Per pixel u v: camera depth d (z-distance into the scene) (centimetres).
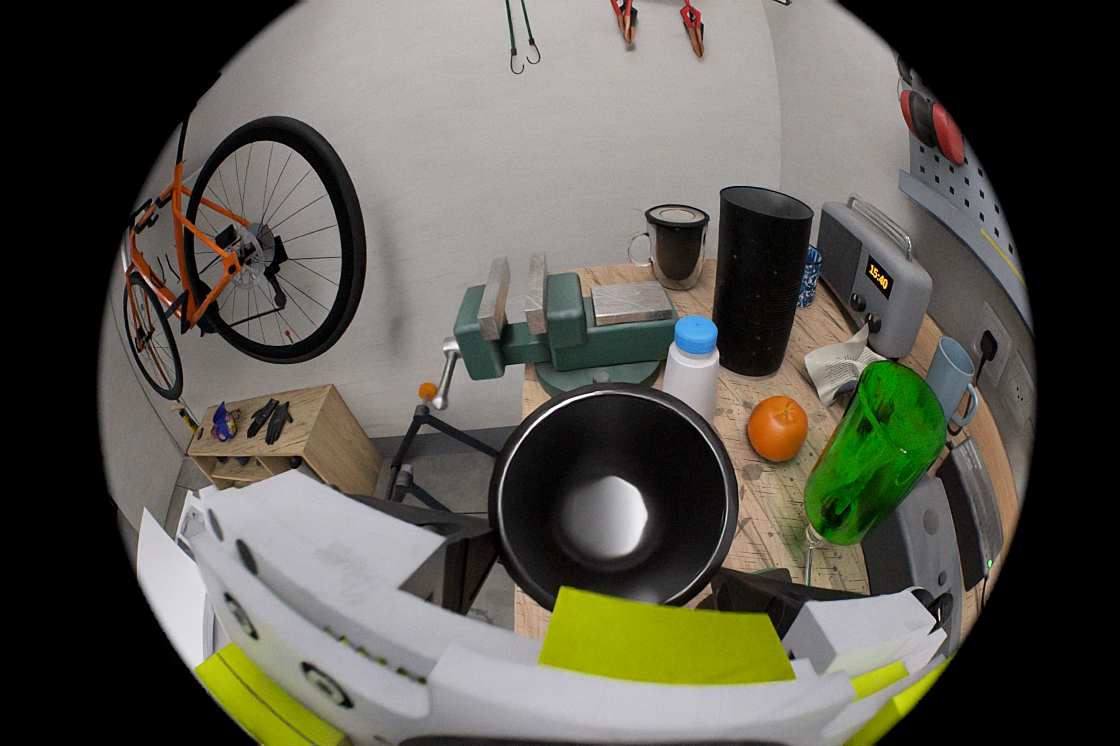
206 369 114.7
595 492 15.7
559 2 47.9
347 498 6.9
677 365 33.7
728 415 38.7
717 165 78.9
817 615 5.2
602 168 81.0
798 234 28.7
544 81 64.7
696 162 78.8
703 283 57.4
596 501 15.5
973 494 18.2
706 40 53.5
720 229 34.5
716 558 9.9
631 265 63.6
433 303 105.6
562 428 13.0
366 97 60.7
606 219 90.6
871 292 38.3
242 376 119.7
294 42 36.5
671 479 14.3
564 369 42.9
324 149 48.0
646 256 98.0
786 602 6.5
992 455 20.6
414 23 47.4
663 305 38.8
